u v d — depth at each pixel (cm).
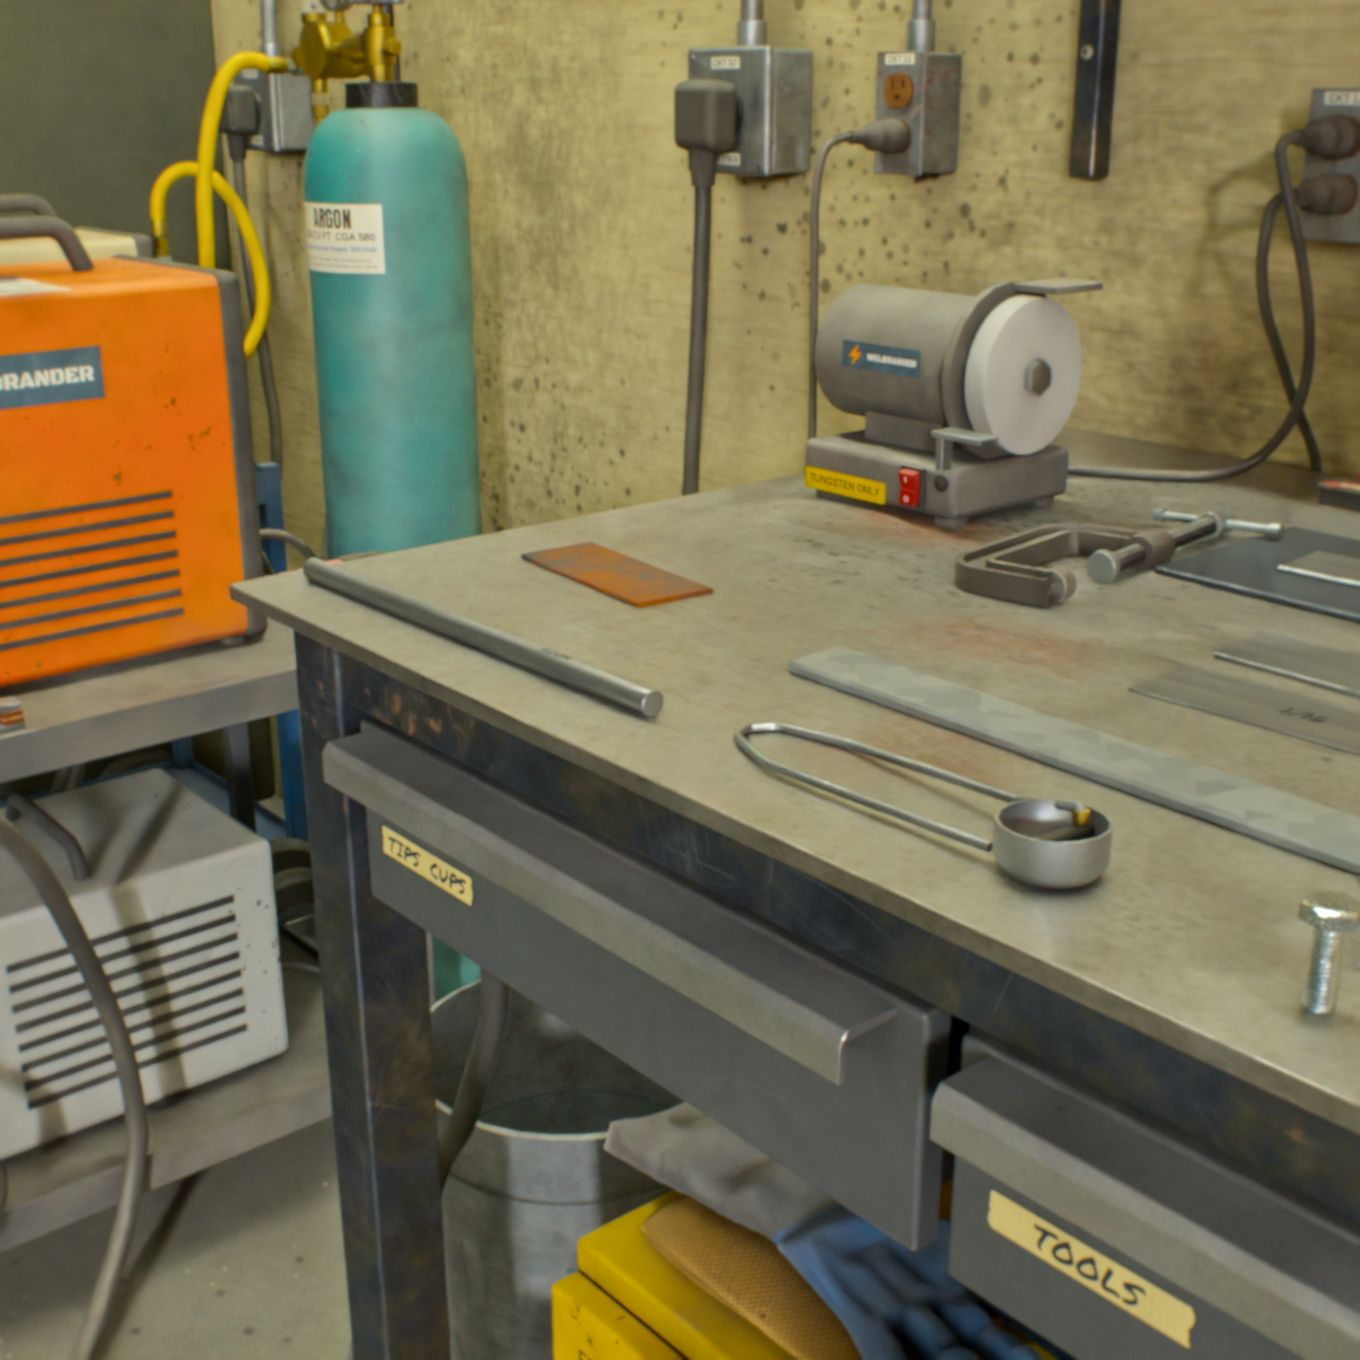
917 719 76.2
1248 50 129.3
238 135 235.6
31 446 156.0
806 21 163.3
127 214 252.6
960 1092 59.8
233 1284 174.6
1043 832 62.9
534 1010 170.4
